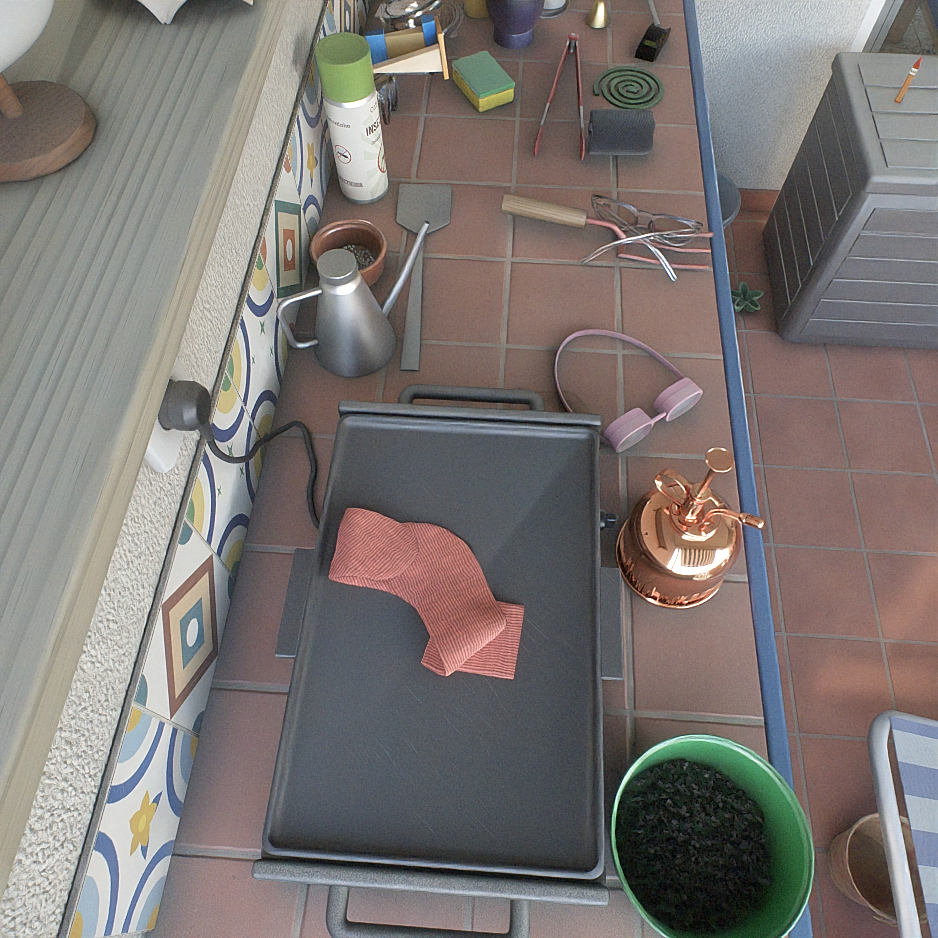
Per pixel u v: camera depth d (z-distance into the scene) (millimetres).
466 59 1122
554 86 1104
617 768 675
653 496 713
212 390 691
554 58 1175
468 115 1110
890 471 1819
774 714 697
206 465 667
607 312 929
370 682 638
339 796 595
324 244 950
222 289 700
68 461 233
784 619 1642
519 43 1179
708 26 1777
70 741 488
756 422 1888
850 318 1894
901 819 1331
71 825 495
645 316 926
